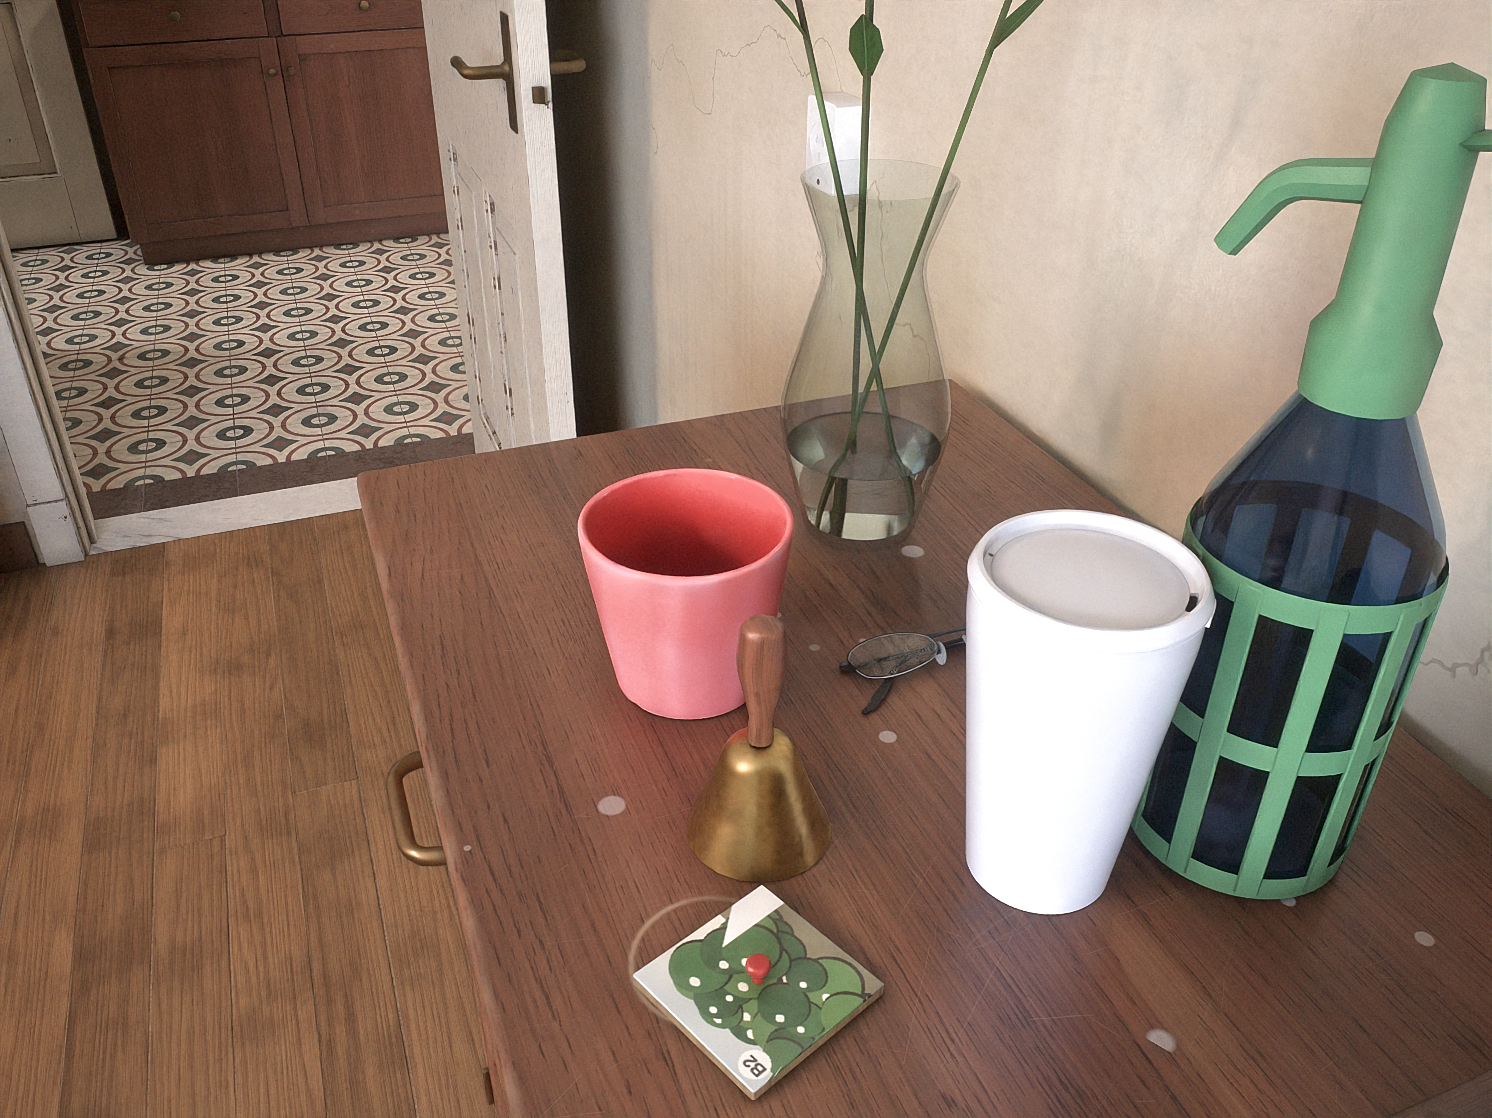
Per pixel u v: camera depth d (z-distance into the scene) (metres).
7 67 3.868
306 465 2.813
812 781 0.579
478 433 2.554
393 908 1.694
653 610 0.565
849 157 1.087
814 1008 0.462
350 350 3.399
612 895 0.518
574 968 0.485
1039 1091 0.439
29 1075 1.462
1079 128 0.804
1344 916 0.509
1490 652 0.583
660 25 1.563
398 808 0.704
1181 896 0.519
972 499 0.813
